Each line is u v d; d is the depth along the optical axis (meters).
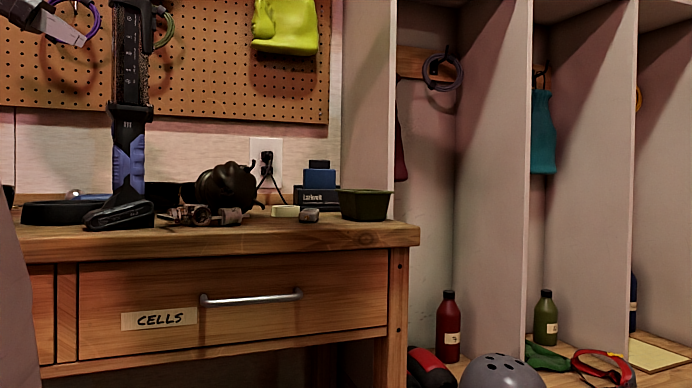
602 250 1.265
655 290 1.469
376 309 0.725
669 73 1.432
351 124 1.134
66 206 0.654
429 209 1.315
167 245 0.588
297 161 1.179
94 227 0.592
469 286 1.262
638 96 1.506
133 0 0.619
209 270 0.629
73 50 0.968
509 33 1.110
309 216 0.749
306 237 0.657
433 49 1.308
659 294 1.456
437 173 1.322
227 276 0.638
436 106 1.316
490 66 1.181
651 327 1.480
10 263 0.220
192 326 0.622
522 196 1.063
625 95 1.202
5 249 0.216
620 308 1.209
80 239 0.551
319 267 0.688
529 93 1.054
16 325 0.226
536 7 1.303
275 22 1.086
